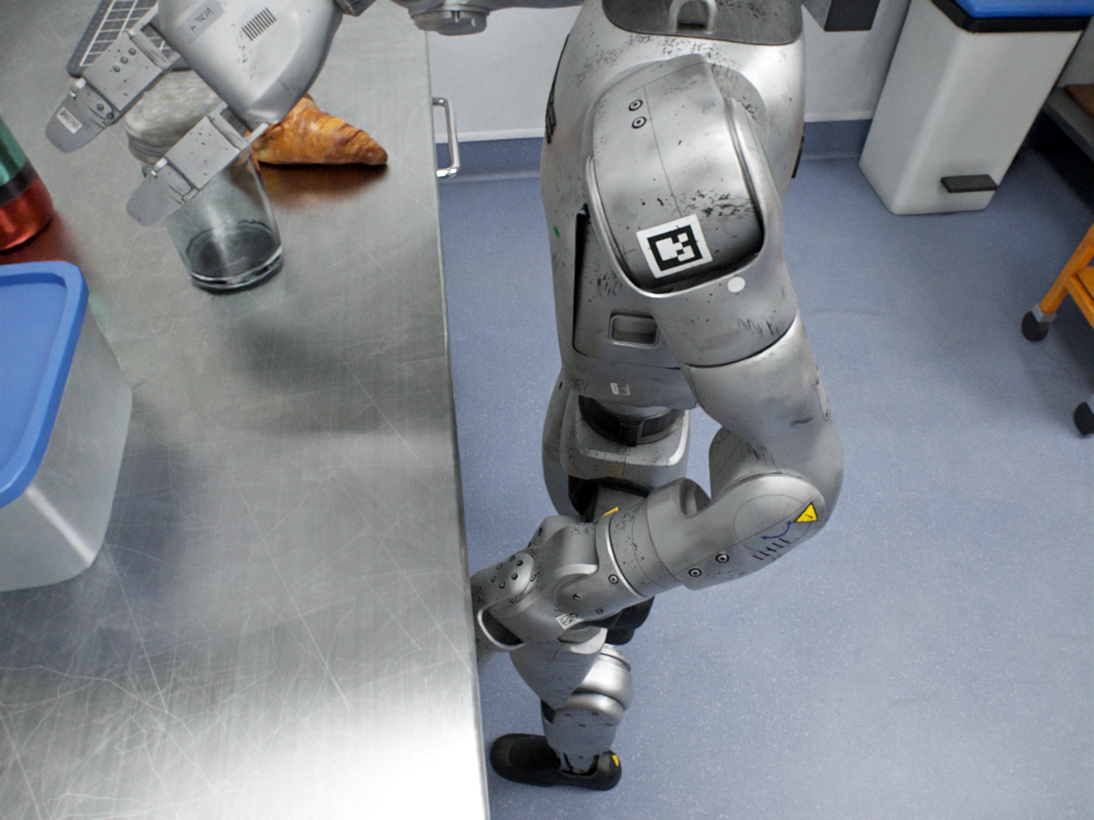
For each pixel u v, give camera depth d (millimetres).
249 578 430
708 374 374
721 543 443
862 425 1661
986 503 1542
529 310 1856
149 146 484
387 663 402
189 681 392
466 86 1974
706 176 319
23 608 414
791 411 385
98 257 596
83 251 600
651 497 474
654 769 1212
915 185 2053
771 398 378
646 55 362
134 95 425
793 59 375
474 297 1880
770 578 1427
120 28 831
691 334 361
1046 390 1739
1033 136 2357
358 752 373
